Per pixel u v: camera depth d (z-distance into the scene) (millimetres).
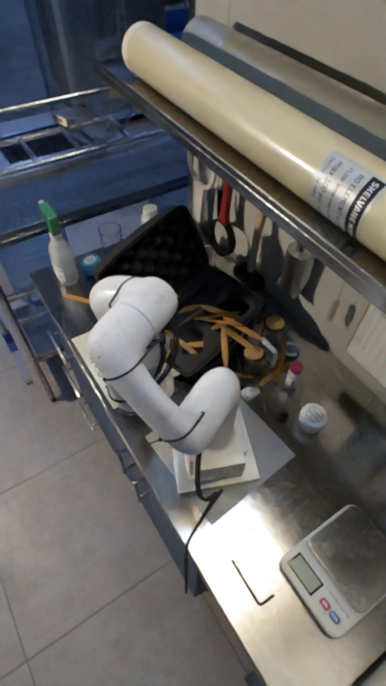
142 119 3793
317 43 778
